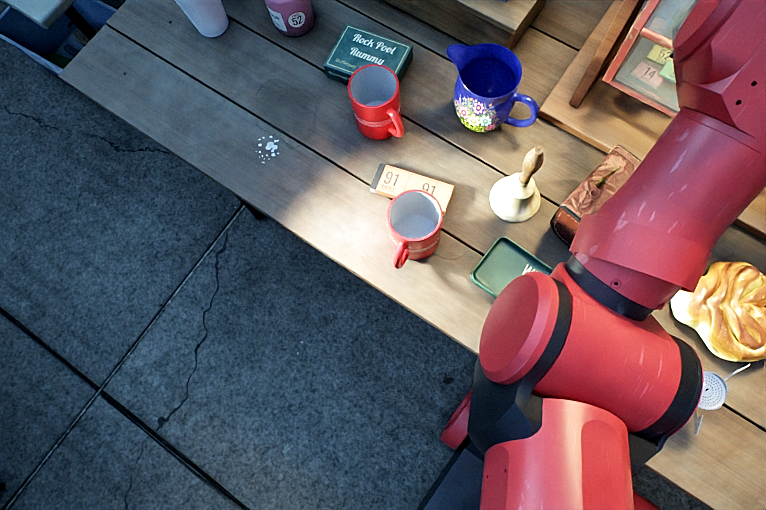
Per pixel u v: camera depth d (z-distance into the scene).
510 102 0.714
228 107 0.840
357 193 0.787
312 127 0.821
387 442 1.403
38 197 1.656
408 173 0.773
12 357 1.526
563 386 0.282
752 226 0.721
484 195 0.774
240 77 0.853
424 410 1.419
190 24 0.886
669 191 0.269
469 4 0.743
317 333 1.490
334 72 0.818
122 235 1.604
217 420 1.445
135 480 1.417
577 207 0.661
